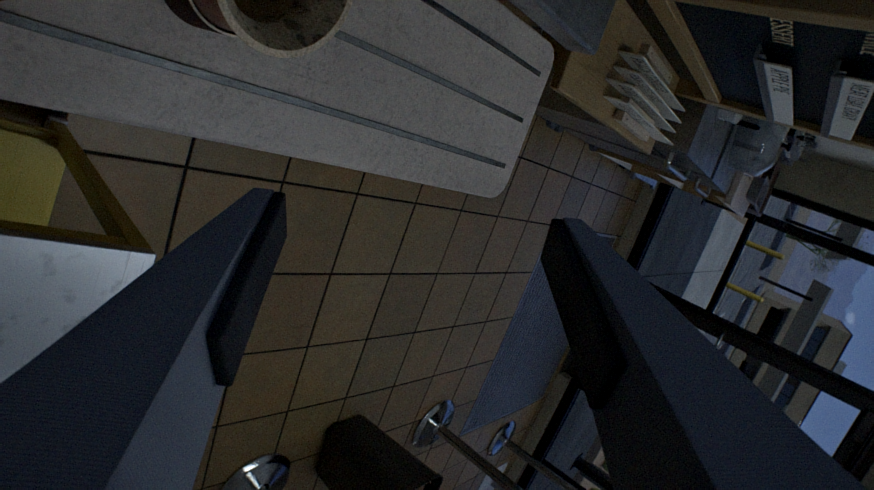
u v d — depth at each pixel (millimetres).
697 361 51
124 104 355
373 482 1893
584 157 2898
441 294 2356
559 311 73
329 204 1650
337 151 528
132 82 353
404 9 514
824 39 680
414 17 529
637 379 52
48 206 861
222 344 51
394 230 1937
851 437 2924
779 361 3267
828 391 3060
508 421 3794
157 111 376
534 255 2915
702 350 53
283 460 1954
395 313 2153
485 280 2608
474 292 2574
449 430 2781
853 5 562
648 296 62
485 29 617
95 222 1118
